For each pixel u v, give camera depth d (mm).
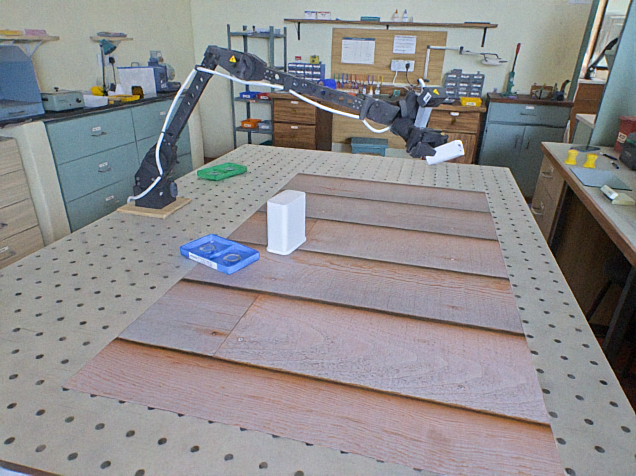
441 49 3819
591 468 602
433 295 988
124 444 610
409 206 1512
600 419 681
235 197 1537
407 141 1208
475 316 919
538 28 3591
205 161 4702
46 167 2426
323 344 817
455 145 1132
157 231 1254
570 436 649
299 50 4144
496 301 975
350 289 999
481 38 3721
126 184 3100
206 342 811
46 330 831
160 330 839
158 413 660
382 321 890
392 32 3865
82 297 935
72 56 3021
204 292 966
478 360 792
